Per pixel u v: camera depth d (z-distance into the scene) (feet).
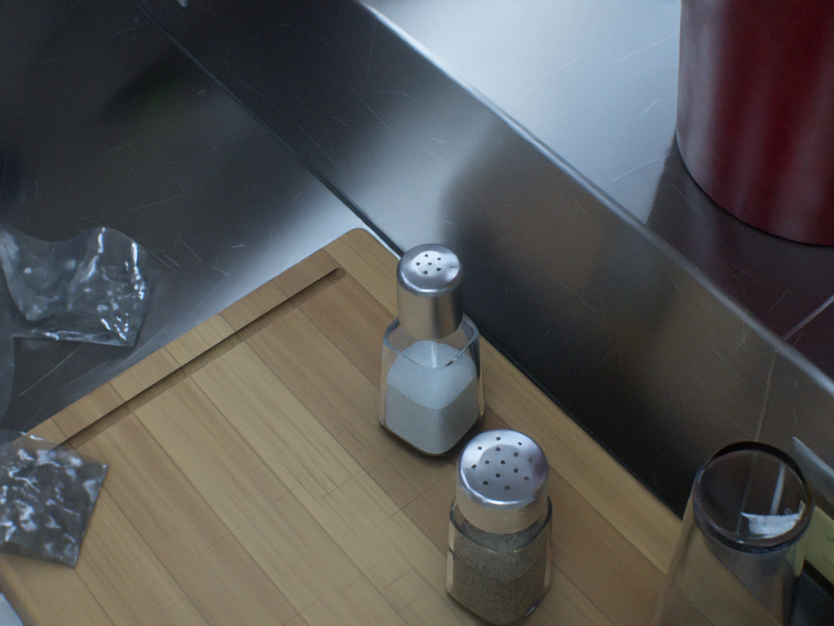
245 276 2.807
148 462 2.329
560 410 2.387
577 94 2.375
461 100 2.419
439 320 2.154
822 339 2.007
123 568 2.193
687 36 2.105
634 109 2.347
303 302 2.572
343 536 2.228
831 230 2.101
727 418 2.179
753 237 2.145
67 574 2.186
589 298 2.357
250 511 2.263
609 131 2.311
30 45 3.330
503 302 2.593
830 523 2.034
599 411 2.481
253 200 2.950
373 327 2.516
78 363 2.667
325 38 2.716
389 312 2.539
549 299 2.460
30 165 3.043
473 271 2.634
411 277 2.132
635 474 2.464
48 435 2.369
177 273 2.817
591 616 2.122
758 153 2.058
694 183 2.227
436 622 2.122
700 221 2.170
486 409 2.390
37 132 3.115
